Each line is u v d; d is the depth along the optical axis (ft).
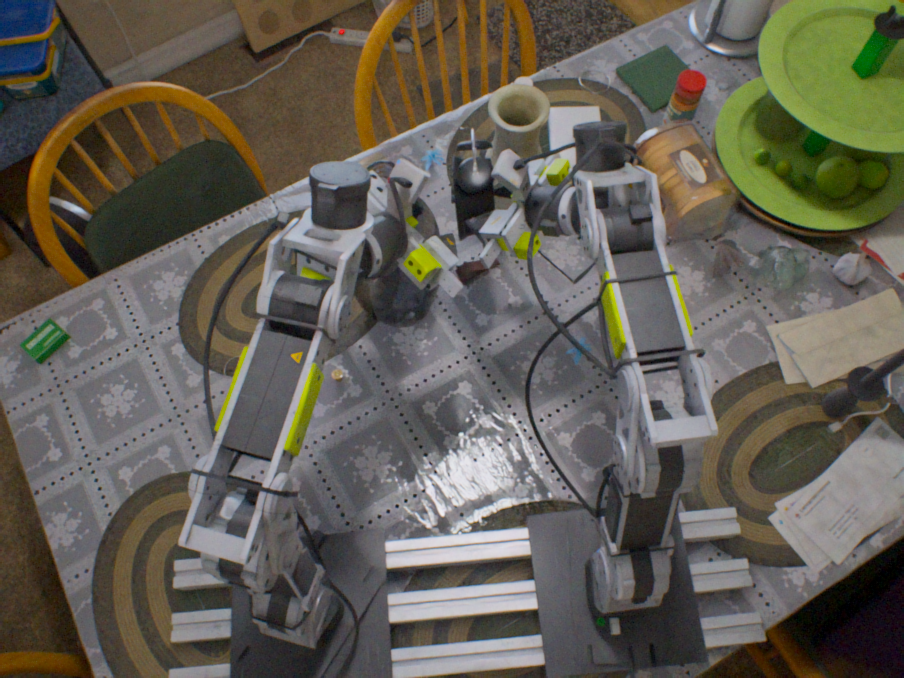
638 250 2.541
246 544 2.041
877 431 3.834
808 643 4.292
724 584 3.434
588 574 3.305
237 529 2.223
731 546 3.632
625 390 2.294
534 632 3.494
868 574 4.409
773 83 3.757
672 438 2.193
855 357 3.990
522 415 3.940
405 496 3.780
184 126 7.957
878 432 3.832
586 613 3.349
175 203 4.730
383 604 3.415
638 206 2.495
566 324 2.695
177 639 3.389
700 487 3.753
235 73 8.245
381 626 3.377
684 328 2.346
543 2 8.540
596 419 3.922
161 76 8.257
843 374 3.950
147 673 3.454
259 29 8.146
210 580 3.493
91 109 4.068
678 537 3.507
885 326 4.066
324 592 2.970
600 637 3.306
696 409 2.300
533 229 2.559
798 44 3.913
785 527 3.659
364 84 4.625
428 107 5.145
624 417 2.384
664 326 2.359
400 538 3.696
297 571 2.553
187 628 3.429
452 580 3.598
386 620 3.387
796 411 3.903
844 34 3.938
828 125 3.647
